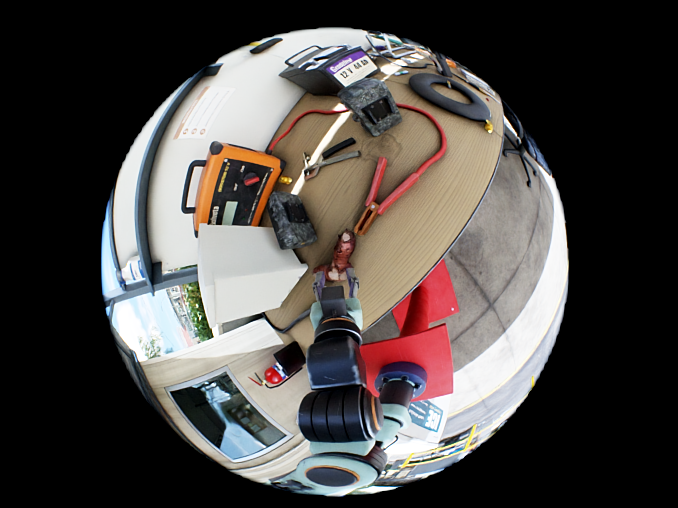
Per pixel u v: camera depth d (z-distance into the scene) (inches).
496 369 21.04
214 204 11.27
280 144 15.27
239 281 9.88
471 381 28.55
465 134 5.23
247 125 11.64
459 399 29.97
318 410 2.30
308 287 15.75
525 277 17.65
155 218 8.66
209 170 8.48
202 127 6.77
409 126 7.77
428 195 8.65
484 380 23.95
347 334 4.94
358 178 11.15
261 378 34.58
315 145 12.64
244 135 12.66
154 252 10.65
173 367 15.24
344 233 11.64
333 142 11.59
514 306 20.89
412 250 9.98
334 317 5.48
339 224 12.75
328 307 5.46
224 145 8.07
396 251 10.63
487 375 23.67
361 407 2.24
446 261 35.93
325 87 8.36
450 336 36.31
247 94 7.07
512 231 20.68
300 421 2.05
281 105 11.92
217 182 9.94
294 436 21.23
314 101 11.47
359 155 10.44
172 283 15.40
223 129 9.58
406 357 13.81
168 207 10.15
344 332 5.11
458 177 7.03
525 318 15.54
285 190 15.61
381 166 9.30
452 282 35.47
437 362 11.76
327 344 4.26
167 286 14.45
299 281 16.33
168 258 13.99
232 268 9.60
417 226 9.52
